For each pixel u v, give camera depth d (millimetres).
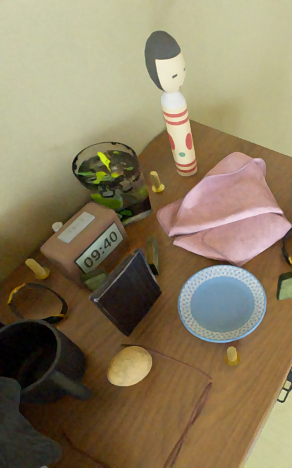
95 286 401
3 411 267
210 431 360
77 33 395
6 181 397
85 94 439
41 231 470
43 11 354
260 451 1262
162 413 367
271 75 904
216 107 731
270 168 563
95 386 379
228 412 370
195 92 643
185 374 389
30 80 372
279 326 422
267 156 578
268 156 578
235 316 418
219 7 598
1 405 267
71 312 423
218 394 379
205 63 631
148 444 352
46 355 386
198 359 398
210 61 642
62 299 415
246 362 398
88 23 402
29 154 407
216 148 584
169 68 394
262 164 550
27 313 420
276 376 391
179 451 345
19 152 396
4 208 409
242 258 455
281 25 831
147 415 366
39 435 282
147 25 478
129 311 382
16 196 416
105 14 416
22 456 245
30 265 414
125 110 510
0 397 272
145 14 467
